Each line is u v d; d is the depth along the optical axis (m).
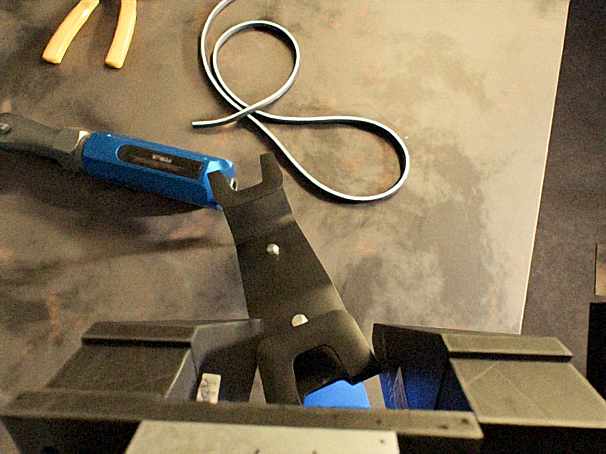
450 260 0.273
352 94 0.321
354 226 0.281
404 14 0.353
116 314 0.257
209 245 0.275
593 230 1.232
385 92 0.323
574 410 0.056
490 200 0.290
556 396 0.059
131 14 0.338
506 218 0.285
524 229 0.282
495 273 0.271
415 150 0.304
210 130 0.307
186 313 0.258
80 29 0.341
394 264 0.272
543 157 0.303
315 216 0.283
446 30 0.347
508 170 0.299
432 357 0.076
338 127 0.310
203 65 0.322
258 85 0.323
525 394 0.059
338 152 0.302
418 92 0.323
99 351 0.069
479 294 0.265
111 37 0.338
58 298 0.260
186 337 0.070
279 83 0.324
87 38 0.338
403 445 0.050
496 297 0.265
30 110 0.311
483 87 0.326
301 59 0.333
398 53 0.337
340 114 0.314
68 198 0.285
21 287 0.262
